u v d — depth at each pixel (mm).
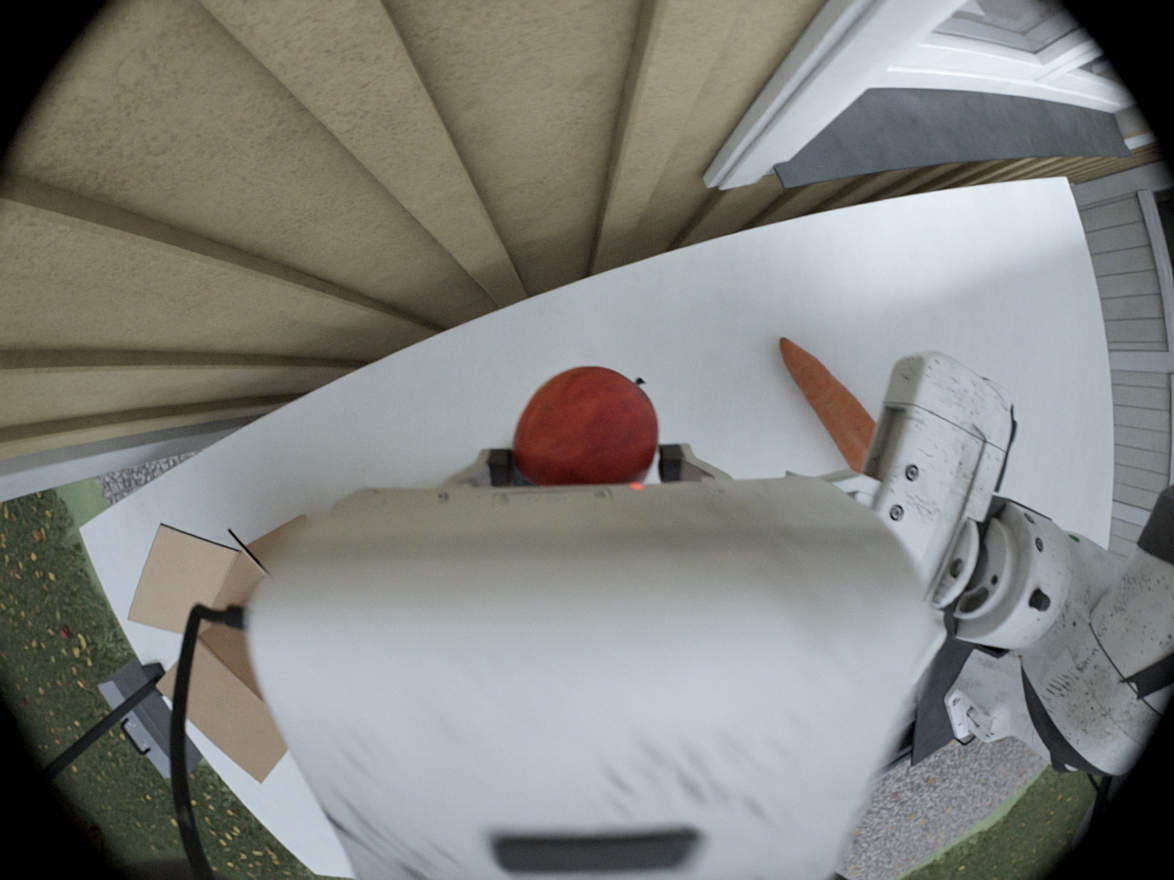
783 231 401
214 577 303
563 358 411
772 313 412
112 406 298
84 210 96
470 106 194
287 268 276
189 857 50
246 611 118
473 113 201
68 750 221
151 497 411
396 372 406
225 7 62
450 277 482
